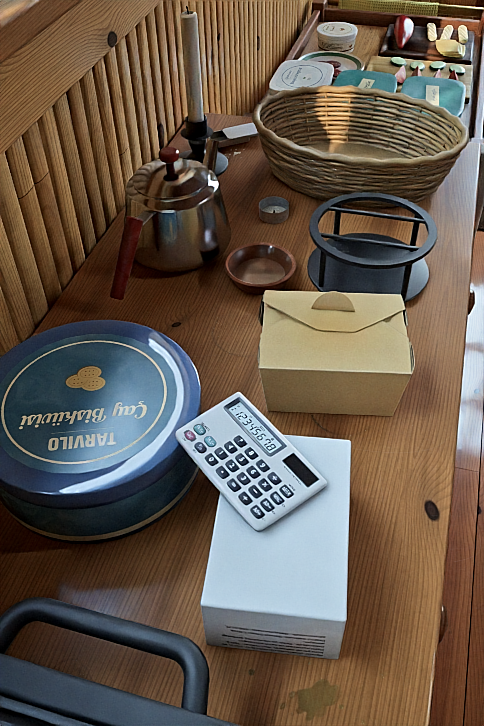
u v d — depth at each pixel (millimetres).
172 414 555
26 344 615
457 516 1551
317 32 1618
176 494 569
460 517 1549
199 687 421
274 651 490
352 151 975
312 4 1758
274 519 489
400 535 557
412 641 497
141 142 938
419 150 944
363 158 816
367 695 471
